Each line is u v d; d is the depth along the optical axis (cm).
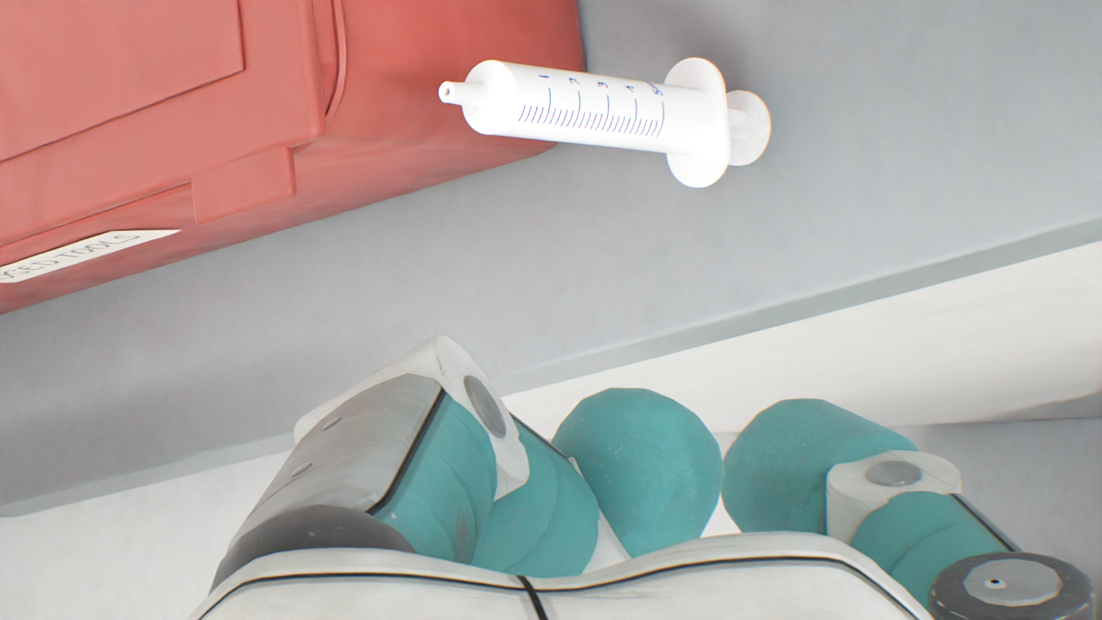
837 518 27.0
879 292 50.7
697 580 17.4
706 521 26.8
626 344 53.7
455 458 22.0
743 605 17.0
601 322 54.2
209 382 64.3
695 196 52.2
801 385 86.1
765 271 50.8
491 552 24.7
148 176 50.6
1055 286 68.8
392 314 59.2
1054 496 123.2
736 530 103.5
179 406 65.2
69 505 79.6
